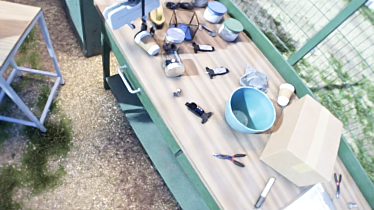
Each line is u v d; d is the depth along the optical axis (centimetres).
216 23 108.3
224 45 101.8
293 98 99.8
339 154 91.4
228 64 96.4
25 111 102.8
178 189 129.3
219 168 72.1
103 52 125.1
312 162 65.4
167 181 129.7
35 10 89.7
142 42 81.9
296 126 70.4
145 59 84.0
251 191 71.4
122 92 148.6
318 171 64.5
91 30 149.3
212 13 102.1
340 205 79.6
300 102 81.2
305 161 64.7
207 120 79.5
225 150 76.0
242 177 73.0
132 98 148.8
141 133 139.2
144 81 79.2
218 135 78.0
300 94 99.1
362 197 85.6
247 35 111.0
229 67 95.7
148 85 78.9
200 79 87.5
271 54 103.8
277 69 104.6
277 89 99.0
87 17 136.0
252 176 74.3
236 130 81.3
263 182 74.4
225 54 99.0
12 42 78.6
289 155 66.5
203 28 102.9
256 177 74.6
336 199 80.5
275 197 72.9
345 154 88.6
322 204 76.7
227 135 79.1
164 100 78.0
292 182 78.0
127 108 144.3
